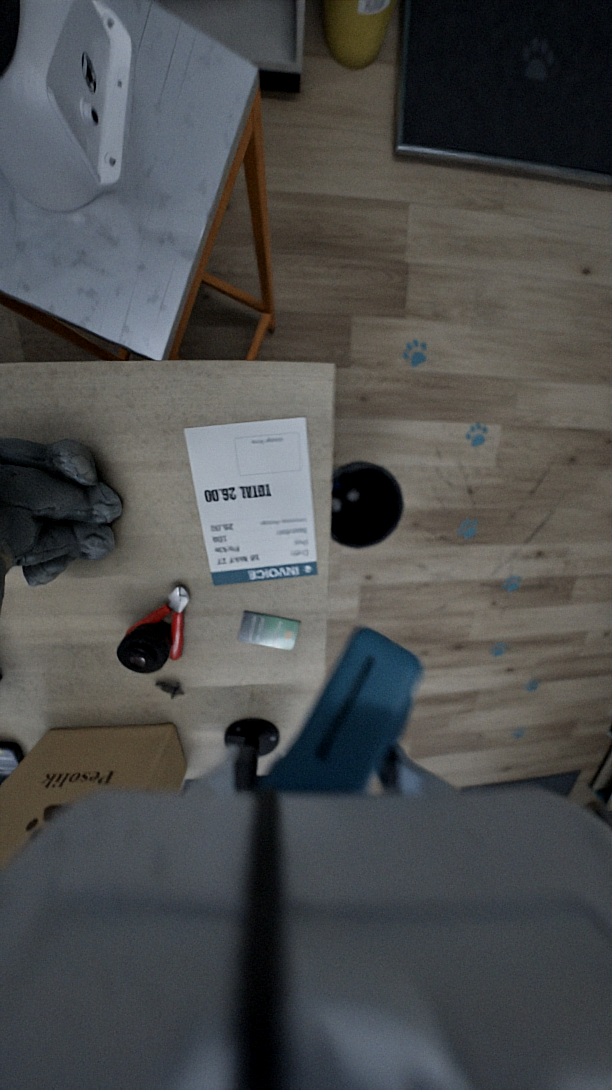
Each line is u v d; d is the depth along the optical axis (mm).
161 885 67
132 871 71
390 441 1065
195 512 336
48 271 322
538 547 1256
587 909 59
